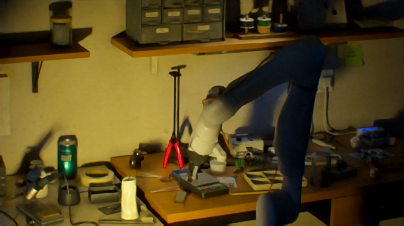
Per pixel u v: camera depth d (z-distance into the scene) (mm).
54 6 3176
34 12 3155
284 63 2397
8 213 2896
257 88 2484
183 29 3171
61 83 3243
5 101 3182
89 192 3004
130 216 2860
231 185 3094
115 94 3325
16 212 2905
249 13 3453
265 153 3414
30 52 3039
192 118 3457
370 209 3138
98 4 3232
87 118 3305
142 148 3408
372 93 3731
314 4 3430
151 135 3410
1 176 3013
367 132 3555
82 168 3301
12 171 3244
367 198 3123
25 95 3204
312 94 2460
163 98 3397
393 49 3725
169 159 3307
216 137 2686
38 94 3220
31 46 3125
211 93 2611
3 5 3108
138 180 3133
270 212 2537
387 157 3379
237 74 3488
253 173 3165
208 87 3455
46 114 3246
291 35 3323
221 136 2715
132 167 3250
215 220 2940
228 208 2925
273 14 3491
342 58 3644
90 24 3237
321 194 3044
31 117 3228
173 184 3101
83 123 3304
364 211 3130
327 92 3651
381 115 3771
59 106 3258
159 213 2917
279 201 2545
